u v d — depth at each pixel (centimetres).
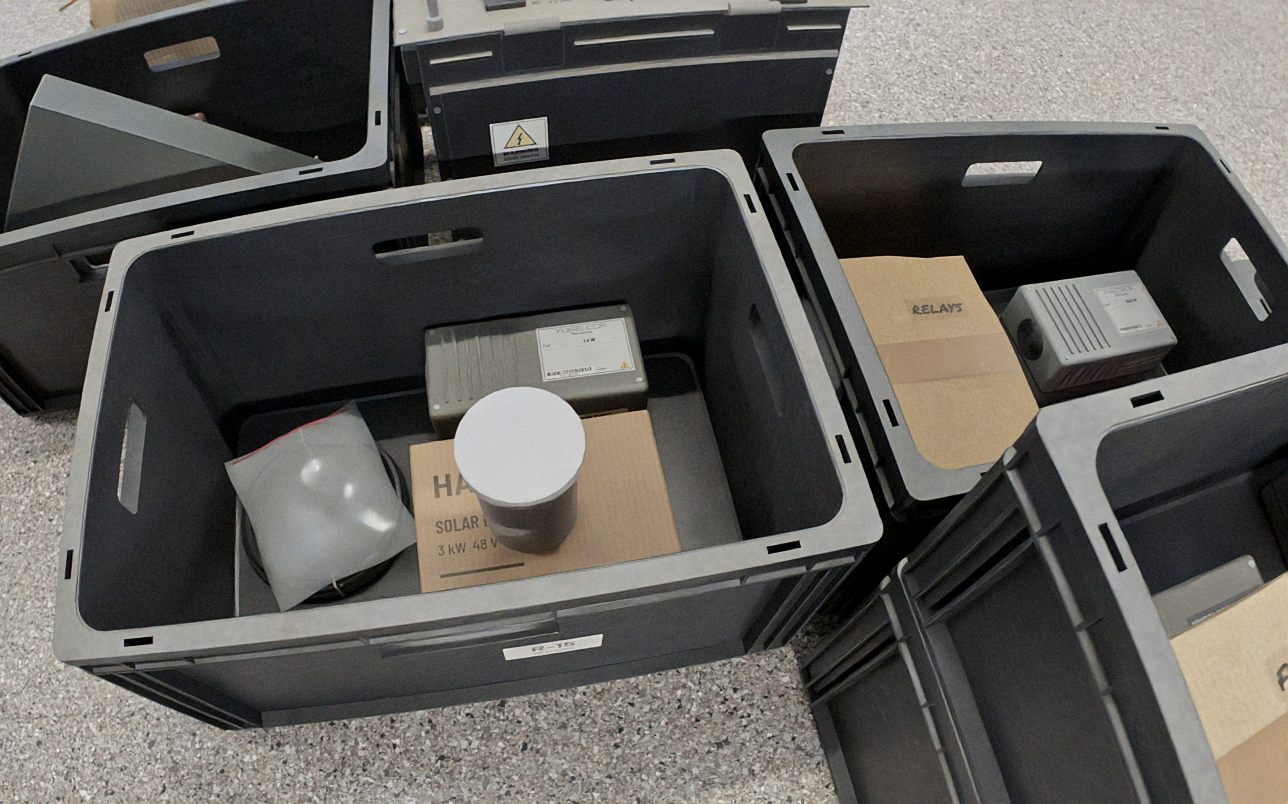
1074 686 36.6
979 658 46.2
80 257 72.2
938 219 88.2
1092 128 78.8
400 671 67.6
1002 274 100.2
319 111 106.9
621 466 77.6
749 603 67.8
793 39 78.2
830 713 76.1
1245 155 129.1
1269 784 33.4
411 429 92.4
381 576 83.3
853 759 71.3
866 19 141.5
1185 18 156.3
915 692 52.5
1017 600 41.2
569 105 80.9
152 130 81.4
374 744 76.0
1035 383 89.8
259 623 50.3
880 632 59.1
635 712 78.4
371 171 72.3
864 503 55.5
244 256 70.7
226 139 88.1
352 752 75.4
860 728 68.4
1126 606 30.4
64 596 50.4
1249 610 38.9
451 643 58.1
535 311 86.8
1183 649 37.8
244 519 83.2
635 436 79.3
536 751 76.2
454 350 82.0
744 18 74.6
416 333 86.1
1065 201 88.5
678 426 93.2
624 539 73.8
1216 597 44.3
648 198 75.0
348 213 69.2
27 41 142.7
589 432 79.4
